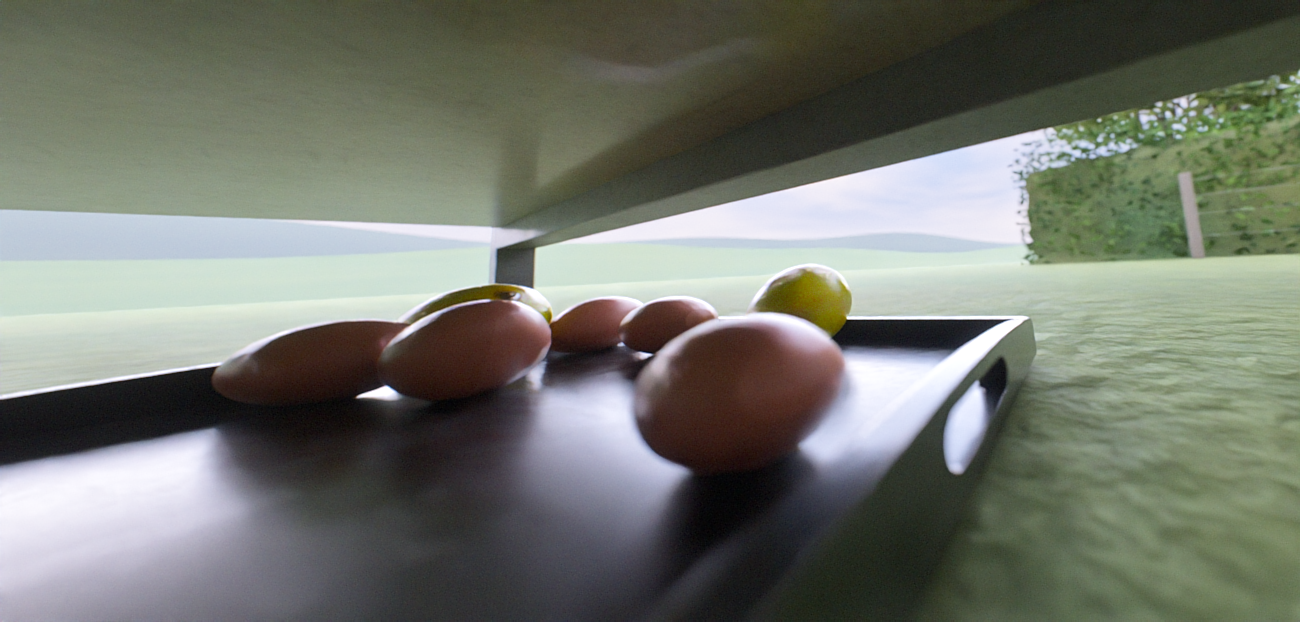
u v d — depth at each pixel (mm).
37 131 205
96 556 88
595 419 160
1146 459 134
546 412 172
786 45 162
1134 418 168
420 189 361
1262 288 683
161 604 73
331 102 190
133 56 147
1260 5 106
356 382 201
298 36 141
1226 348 280
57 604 75
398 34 142
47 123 196
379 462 130
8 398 171
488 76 174
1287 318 385
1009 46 147
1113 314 469
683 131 251
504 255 621
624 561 78
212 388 211
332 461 133
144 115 193
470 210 470
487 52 156
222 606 72
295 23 134
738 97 207
